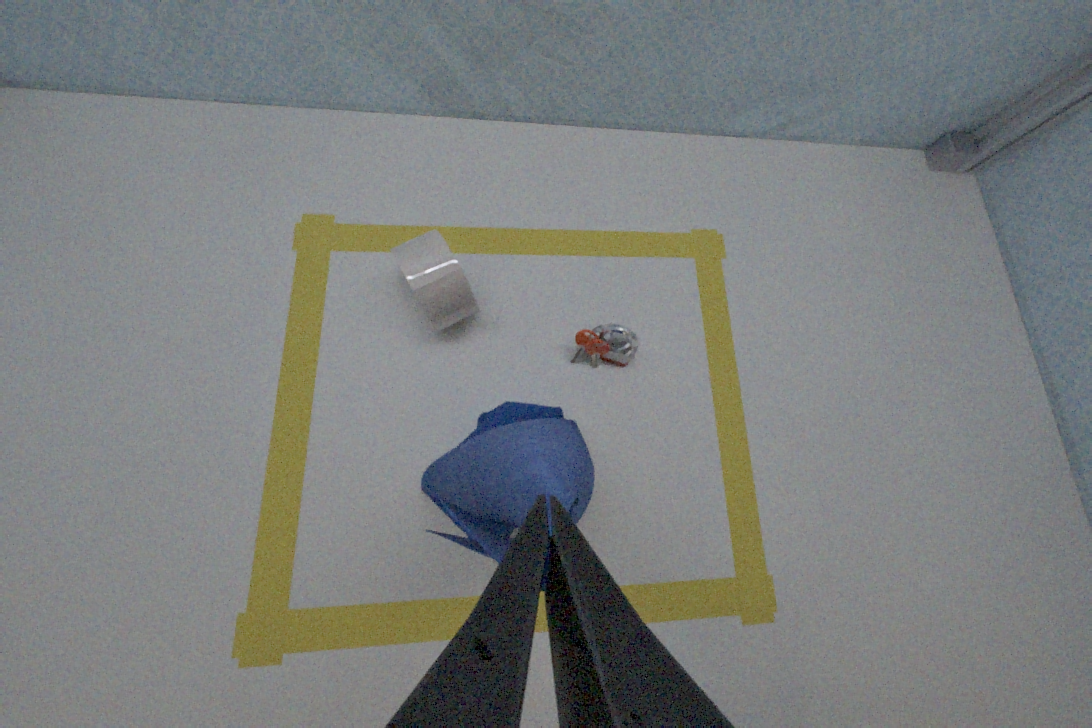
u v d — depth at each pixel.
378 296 0.454
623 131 0.549
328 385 0.424
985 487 0.482
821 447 0.470
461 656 0.054
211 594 0.368
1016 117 0.532
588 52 0.445
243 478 0.394
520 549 0.077
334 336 0.437
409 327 0.449
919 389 0.504
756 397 0.476
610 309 0.482
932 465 0.481
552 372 0.455
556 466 0.127
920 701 0.415
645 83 0.484
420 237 0.389
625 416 0.453
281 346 0.428
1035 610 0.452
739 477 0.450
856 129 0.564
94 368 0.402
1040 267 0.531
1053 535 0.477
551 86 0.484
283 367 0.423
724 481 0.447
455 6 0.396
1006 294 0.556
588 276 0.490
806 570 0.434
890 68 0.474
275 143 0.485
